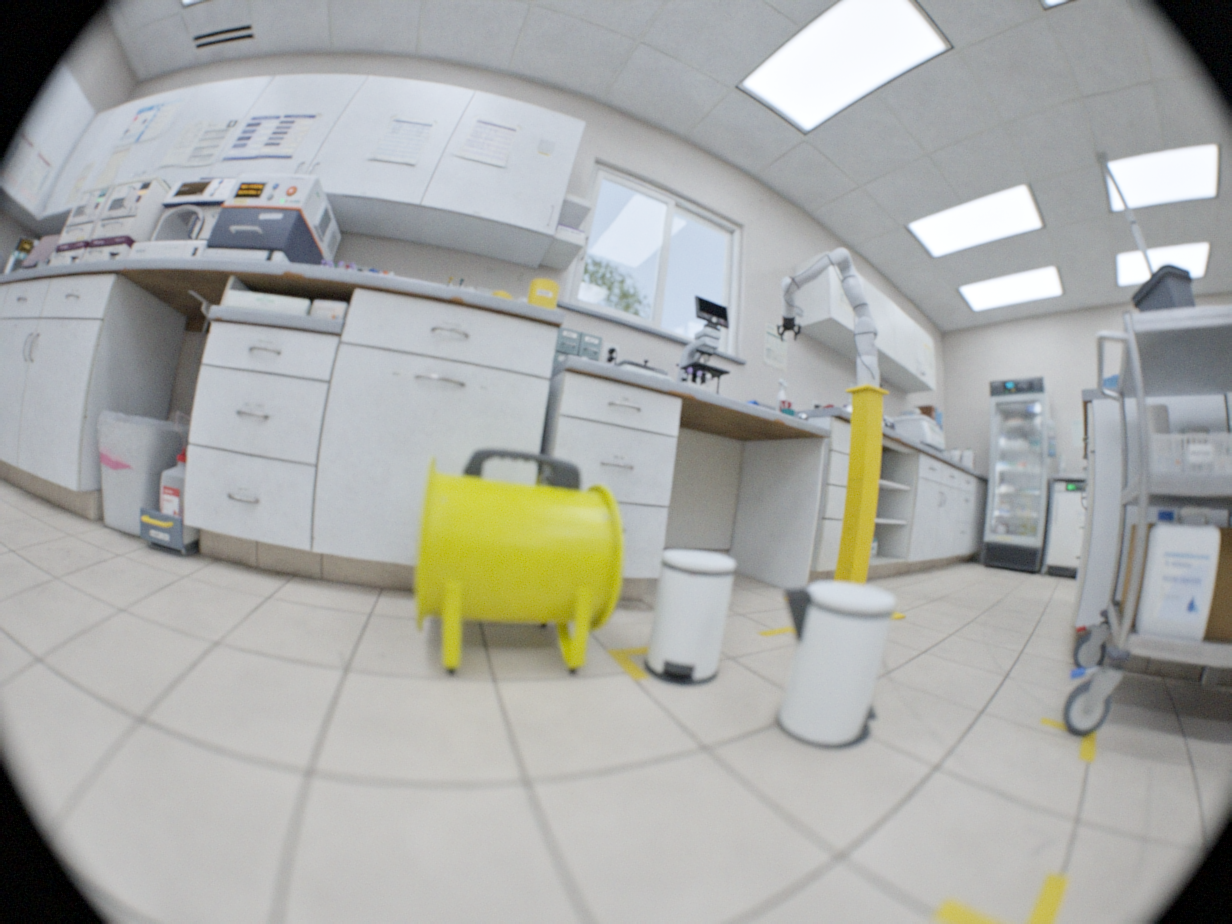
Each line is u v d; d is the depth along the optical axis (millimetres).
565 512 800
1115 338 366
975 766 370
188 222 708
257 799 198
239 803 175
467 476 800
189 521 654
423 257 1488
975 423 3405
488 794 373
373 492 936
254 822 166
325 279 829
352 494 908
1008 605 1369
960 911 122
